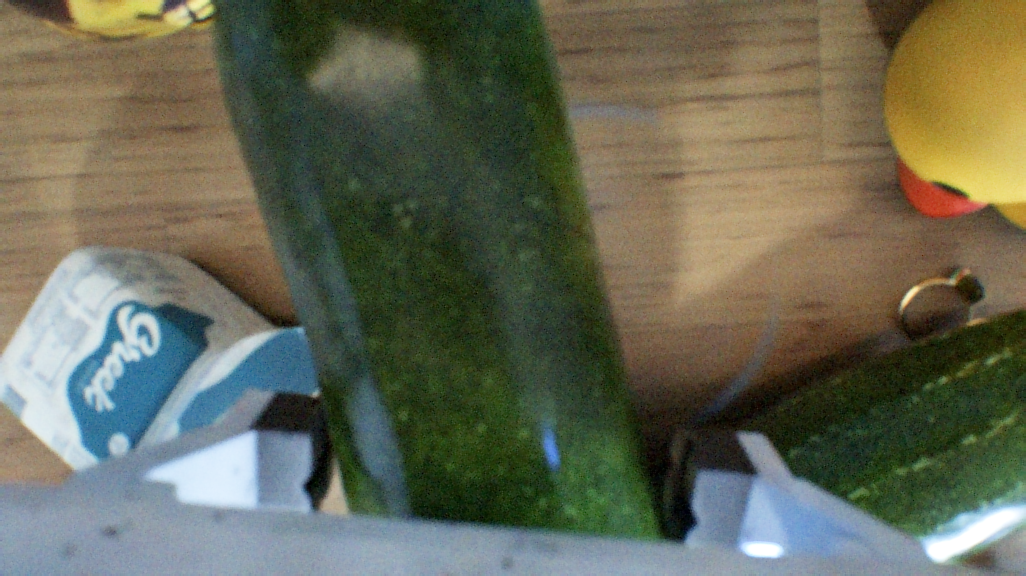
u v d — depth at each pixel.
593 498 0.104
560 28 0.190
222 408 0.153
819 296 0.200
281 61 0.088
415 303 0.094
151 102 0.191
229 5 0.094
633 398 0.118
